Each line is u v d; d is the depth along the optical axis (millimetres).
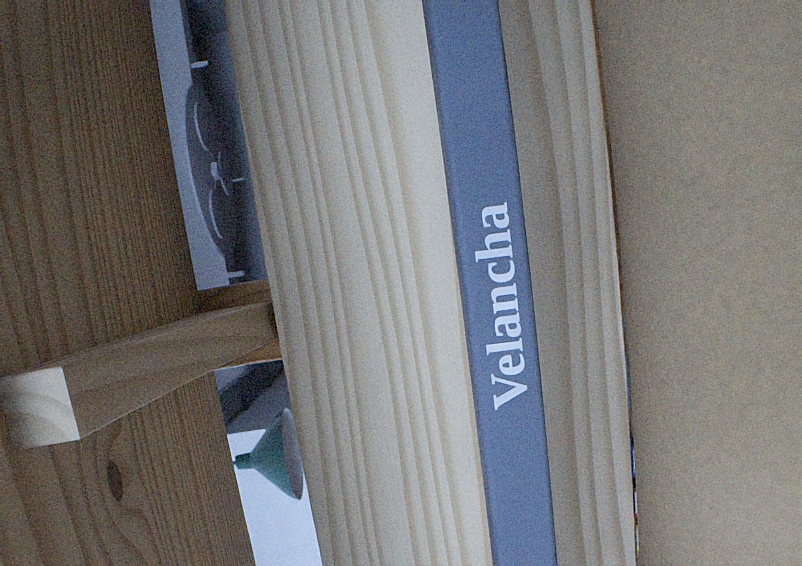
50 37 224
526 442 284
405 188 364
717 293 205
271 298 390
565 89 350
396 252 374
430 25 237
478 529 423
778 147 176
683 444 236
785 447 203
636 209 232
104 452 248
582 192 367
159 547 288
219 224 6361
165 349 249
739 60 175
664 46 193
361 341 388
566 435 408
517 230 259
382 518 419
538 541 297
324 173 360
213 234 6234
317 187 362
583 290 383
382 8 335
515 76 348
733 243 196
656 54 198
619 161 239
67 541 214
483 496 417
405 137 356
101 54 271
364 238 371
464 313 279
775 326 194
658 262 225
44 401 185
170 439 318
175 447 323
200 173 5990
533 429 283
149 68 333
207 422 376
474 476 413
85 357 197
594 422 406
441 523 421
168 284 338
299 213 366
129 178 297
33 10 210
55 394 185
